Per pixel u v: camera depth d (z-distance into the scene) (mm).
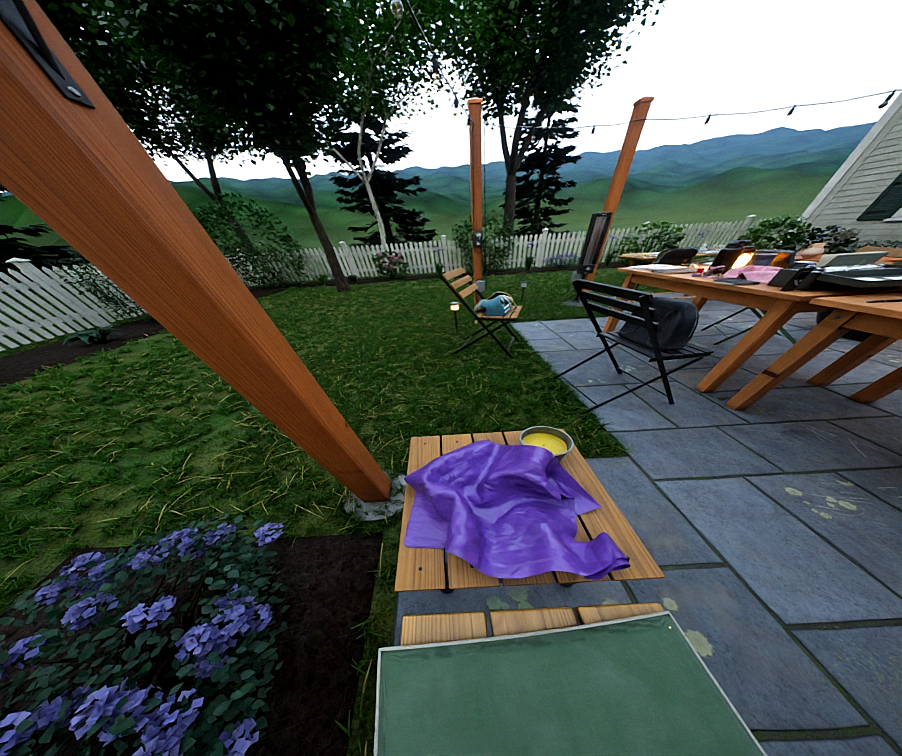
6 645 622
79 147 222
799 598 642
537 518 415
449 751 259
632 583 689
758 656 561
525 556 367
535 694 288
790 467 980
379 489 859
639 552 388
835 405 1283
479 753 257
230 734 371
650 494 914
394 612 666
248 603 500
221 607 510
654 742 256
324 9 2366
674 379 1588
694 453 1066
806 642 576
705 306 2913
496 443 609
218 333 367
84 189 241
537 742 261
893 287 983
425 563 391
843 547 735
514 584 362
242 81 2666
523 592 685
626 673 298
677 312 1024
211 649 437
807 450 1046
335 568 734
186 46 2477
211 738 372
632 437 1167
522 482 469
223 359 404
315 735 495
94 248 279
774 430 1154
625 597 664
